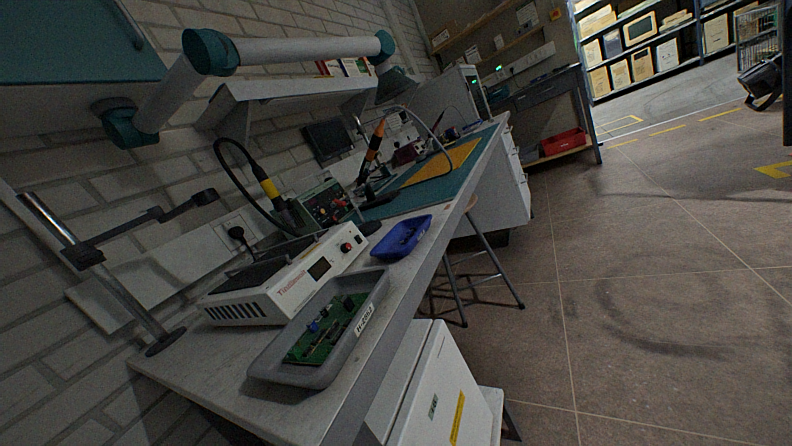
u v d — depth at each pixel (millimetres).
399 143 1653
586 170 2185
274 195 725
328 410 199
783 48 1085
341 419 194
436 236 401
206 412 596
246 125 745
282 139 1019
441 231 412
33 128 511
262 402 241
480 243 1893
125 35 523
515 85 2610
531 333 1061
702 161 1579
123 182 625
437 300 1527
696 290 924
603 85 3937
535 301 1197
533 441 752
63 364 500
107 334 552
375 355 236
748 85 1779
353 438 198
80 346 521
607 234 1380
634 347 851
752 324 769
